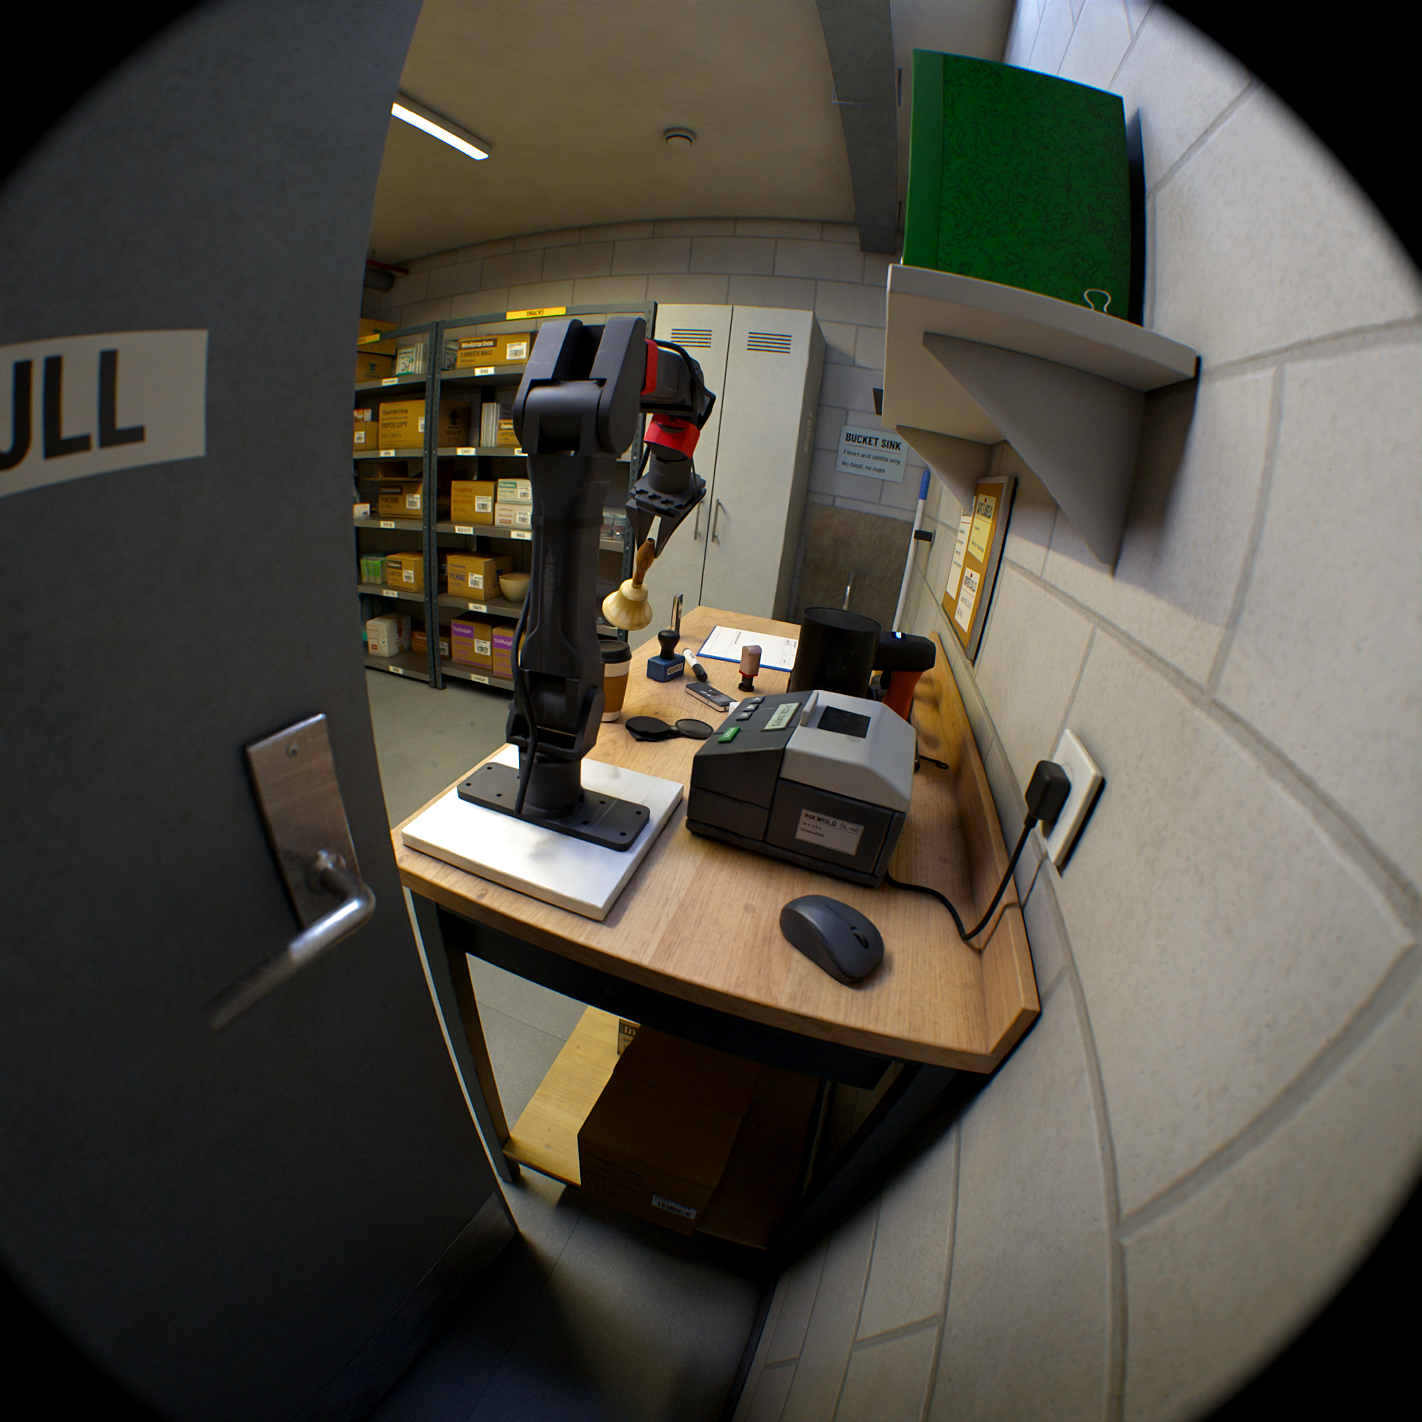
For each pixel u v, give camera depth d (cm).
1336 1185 5.7
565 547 46.6
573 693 51.2
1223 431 21.4
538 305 242.5
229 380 18.5
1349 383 10.1
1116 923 28.0
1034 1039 33.2
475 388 271.6
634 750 75.2
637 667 102.6
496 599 279.8
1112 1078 22.1
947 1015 40.0
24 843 14.3
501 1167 87.3
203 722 22.9
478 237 225.1
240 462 20.8
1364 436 10.0
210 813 24.2
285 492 23.7
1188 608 26.2
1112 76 20.8
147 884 20.9
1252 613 19.6
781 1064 52.6
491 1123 76.8
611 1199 73.5
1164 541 29.6
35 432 11.1
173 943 22.5
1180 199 19.4
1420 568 8.1
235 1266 24.5
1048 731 48.3
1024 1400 11.8
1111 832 31.9
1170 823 25.0
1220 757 21.3
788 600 260.7
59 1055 15.1
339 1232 36.9
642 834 56.3
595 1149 65.2
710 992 42.5
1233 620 21.3
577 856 52.2
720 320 180.9
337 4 9.7
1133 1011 22.9
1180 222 20.5
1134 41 14.1
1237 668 20.7
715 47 79.6
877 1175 53.2
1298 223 9.3
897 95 87.7
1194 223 18.8
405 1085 44.7
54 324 9.8
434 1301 56.1
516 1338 61.8
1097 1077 23.6
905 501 230.3
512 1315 65.9
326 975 34.1
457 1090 53.5
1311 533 14.6
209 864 24.5
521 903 48.2
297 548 25.6
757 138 126.7
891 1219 42.6
